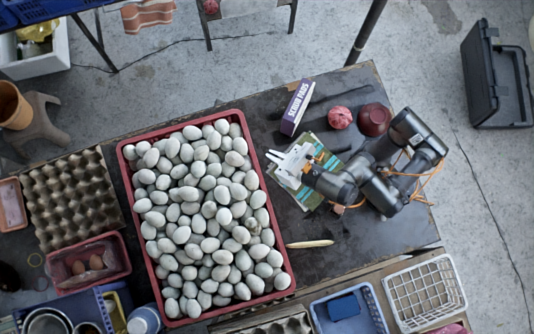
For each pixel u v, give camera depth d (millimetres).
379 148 1472
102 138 2660
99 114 2684
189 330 2488
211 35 2776
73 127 2668
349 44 2781
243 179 1569
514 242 2595
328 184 1240
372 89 1792
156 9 2063
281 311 1576
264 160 1739
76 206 1665
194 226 1502
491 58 2296
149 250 1501
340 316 1589
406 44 2788
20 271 1652
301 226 1700
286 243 1689
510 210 2626
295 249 1685
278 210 1708
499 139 2698
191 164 1611
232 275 1500
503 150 2687
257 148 1746
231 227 1522
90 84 2714
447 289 1668
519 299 2538
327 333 1632
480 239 2595
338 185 1227
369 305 1633
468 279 2556
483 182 2652
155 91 2712
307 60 2759
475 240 2594
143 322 1355
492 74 2292
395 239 1697
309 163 1265
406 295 1659
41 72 2680
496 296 2540
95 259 1622
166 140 1598
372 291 1566
